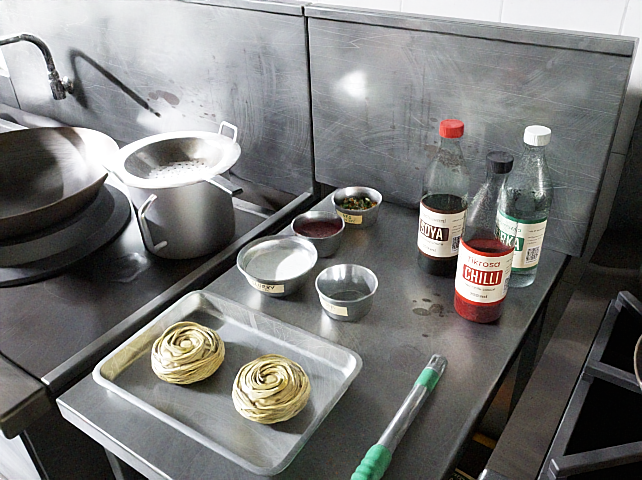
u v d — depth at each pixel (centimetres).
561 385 74.1
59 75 156.1
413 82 96.4
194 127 134.2
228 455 62.1
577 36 78.4
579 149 86.0
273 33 108.2
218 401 71.9
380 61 98.1
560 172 89.4
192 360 73.5
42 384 79.7
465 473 130.9
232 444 66.5
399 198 109.8
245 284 91.8
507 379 142.2
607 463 61.3
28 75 165.2
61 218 104.8
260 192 134.4
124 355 76.8
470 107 92.8
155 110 139.5
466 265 78.3
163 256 105.2
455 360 76.5
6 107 185.4
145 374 76.1
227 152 104.3
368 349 78.7
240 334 82.0
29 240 102.1
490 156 71.6
